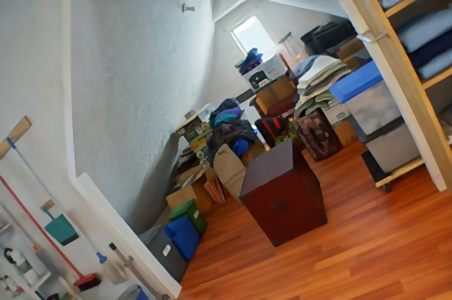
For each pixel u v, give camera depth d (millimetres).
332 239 1873
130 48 2480
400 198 1777
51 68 1865
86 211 2249
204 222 3252
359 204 1998
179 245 2765
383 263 1453
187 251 2805
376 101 2382
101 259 2277
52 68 1864
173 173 4398
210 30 4590
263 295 1813
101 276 2502
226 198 3610
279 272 1916
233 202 3410
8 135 2140
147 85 2964
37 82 1929
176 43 3422
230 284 2118
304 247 1981
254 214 2117
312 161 3056
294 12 4508
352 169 2439
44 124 2042
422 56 1068
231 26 4782
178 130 3977
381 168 1897
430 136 1339
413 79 1094
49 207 2311
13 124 2112
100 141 2365
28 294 2339
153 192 3768
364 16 1313
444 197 1539
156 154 3603
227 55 4981
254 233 2546
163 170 3959
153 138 3411
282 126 3639
